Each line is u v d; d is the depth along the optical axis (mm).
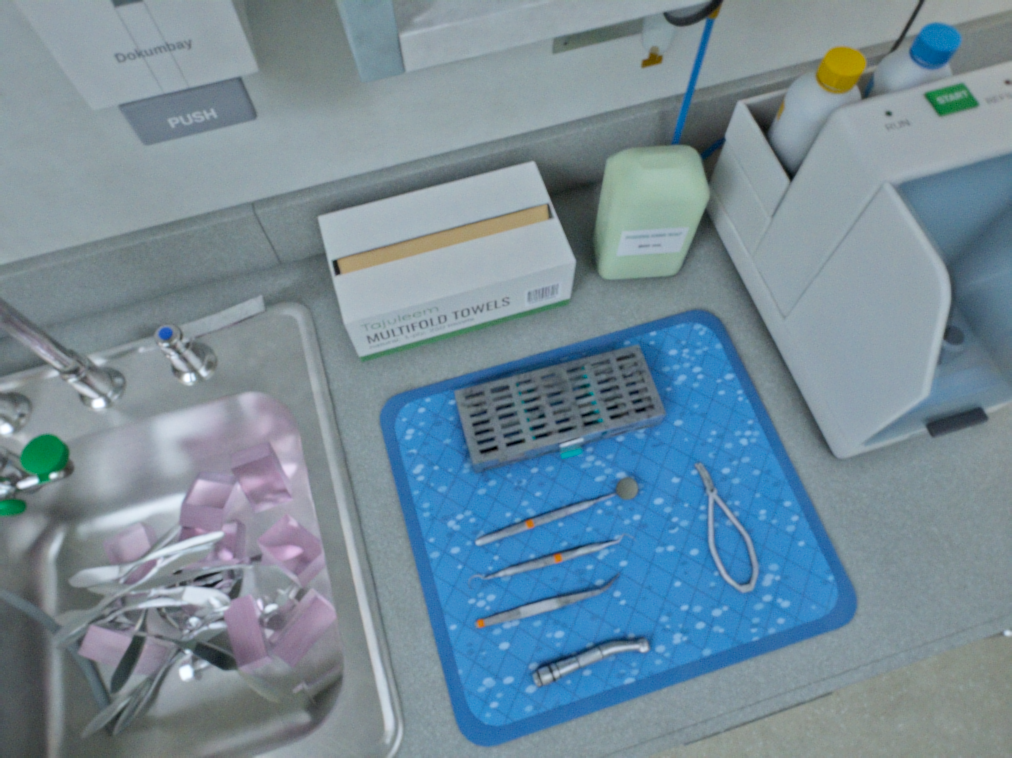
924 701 1472
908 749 1437
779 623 675
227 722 834
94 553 916
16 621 836
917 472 736
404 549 714
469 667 664
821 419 736
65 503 889
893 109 583
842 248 623
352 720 651
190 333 739
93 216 723
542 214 757
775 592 686
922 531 712
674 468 738
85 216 720
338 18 609
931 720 1458
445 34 273
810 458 744
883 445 727
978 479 732
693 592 688
